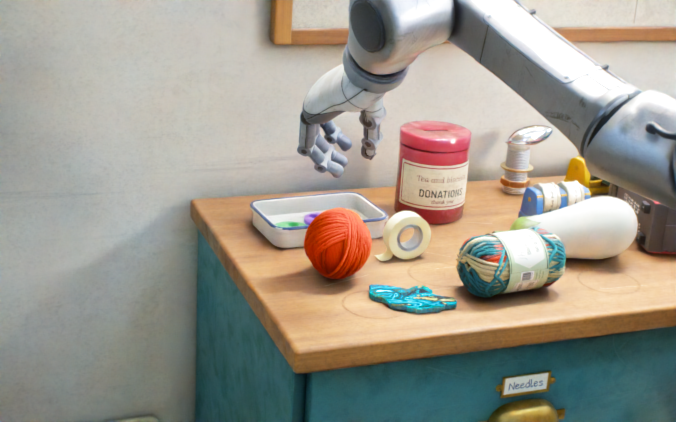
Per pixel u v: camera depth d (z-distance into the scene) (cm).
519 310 117.1
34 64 133.5
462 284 122.9
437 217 140.7
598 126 87.6
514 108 161.0
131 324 150.2
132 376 152.9
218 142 145.8
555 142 165.7
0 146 135.4
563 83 90.3
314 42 143.4
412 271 125.6
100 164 140.9
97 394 151.9
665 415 129.1
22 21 131.3
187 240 149.0
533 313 116.6
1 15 130.2
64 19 133.0
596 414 125.0
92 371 150.4
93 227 143.4
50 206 140.3
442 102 156.2
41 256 142.2
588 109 88.7
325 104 108.6
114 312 148.6
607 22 159.6
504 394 118.8
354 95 105.1
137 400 154.5
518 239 118.7
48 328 145.9
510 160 154.0
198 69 141.3
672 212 133.4
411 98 154.2
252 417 126.4
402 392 113.7
